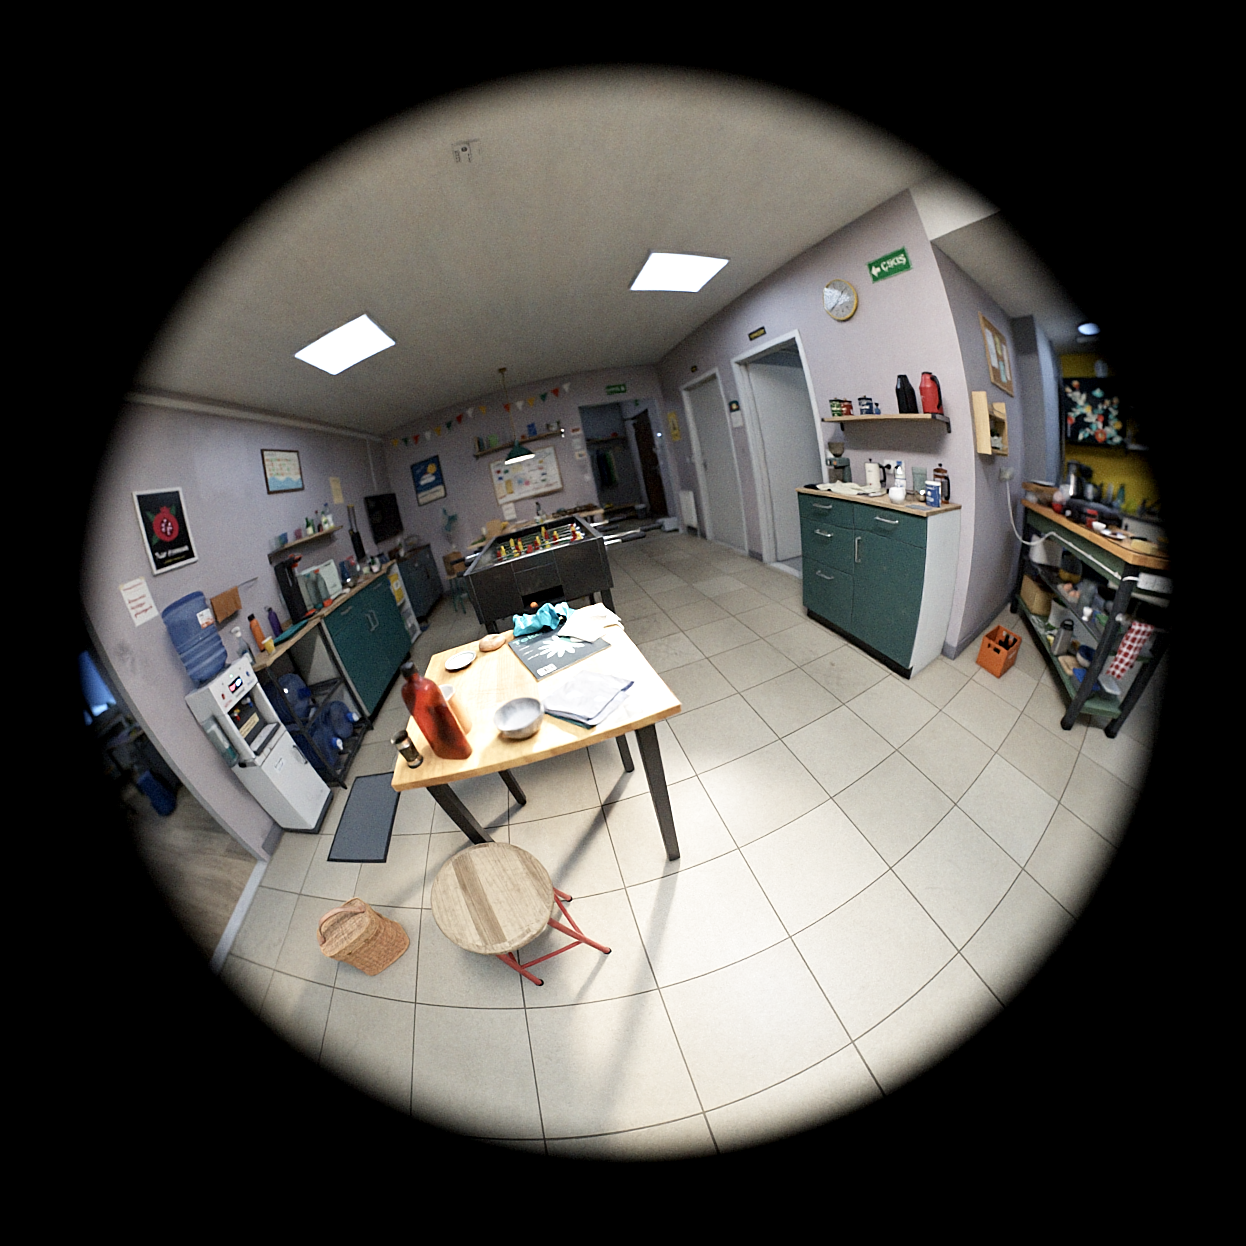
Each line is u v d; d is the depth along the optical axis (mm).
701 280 1722
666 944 673
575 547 1615
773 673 1821
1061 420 956
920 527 1105
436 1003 434
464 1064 264
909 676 1391
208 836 721
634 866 978
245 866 668
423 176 371
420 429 3835
